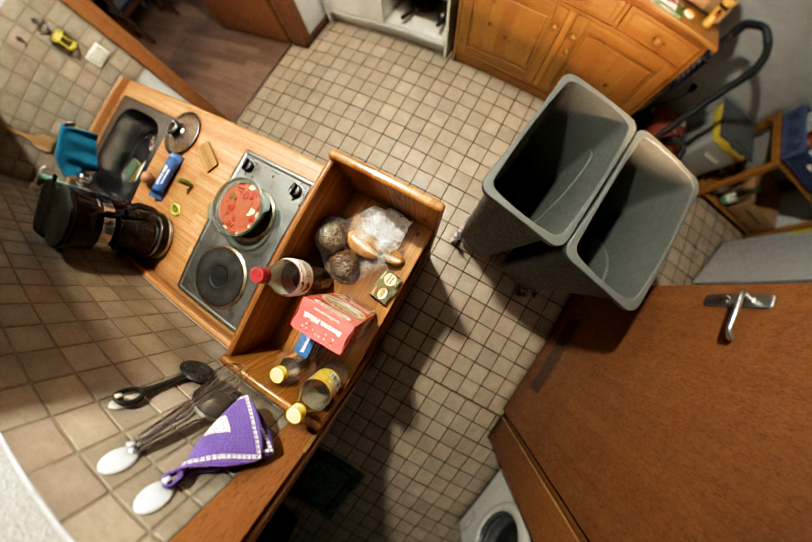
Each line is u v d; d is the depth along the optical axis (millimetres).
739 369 429
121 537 183
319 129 1664
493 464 1441
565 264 738
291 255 654
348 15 1582
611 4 778
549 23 1032
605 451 686
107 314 491
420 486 1473
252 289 731
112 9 1492
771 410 314
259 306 627
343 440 1537
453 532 1431
